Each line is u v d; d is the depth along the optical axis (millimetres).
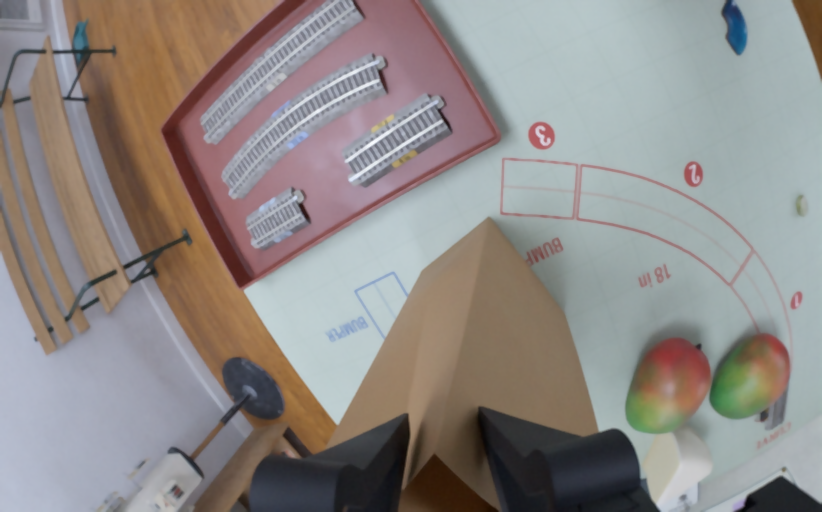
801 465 281
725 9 215
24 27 1001
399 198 369
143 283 1616
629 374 374
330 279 417
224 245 415
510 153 332
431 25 277
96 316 1285
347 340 439
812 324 286
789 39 200
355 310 423
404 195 367
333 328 438
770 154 254
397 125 332
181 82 1284
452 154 340
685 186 297
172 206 1497
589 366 382
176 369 1612
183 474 1098
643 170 305
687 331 341
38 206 1038
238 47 325
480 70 312
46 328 966
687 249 315
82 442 955
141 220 1584
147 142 1424
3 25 851
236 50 328
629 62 274
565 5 271
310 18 313
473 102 320
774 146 249
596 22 269
